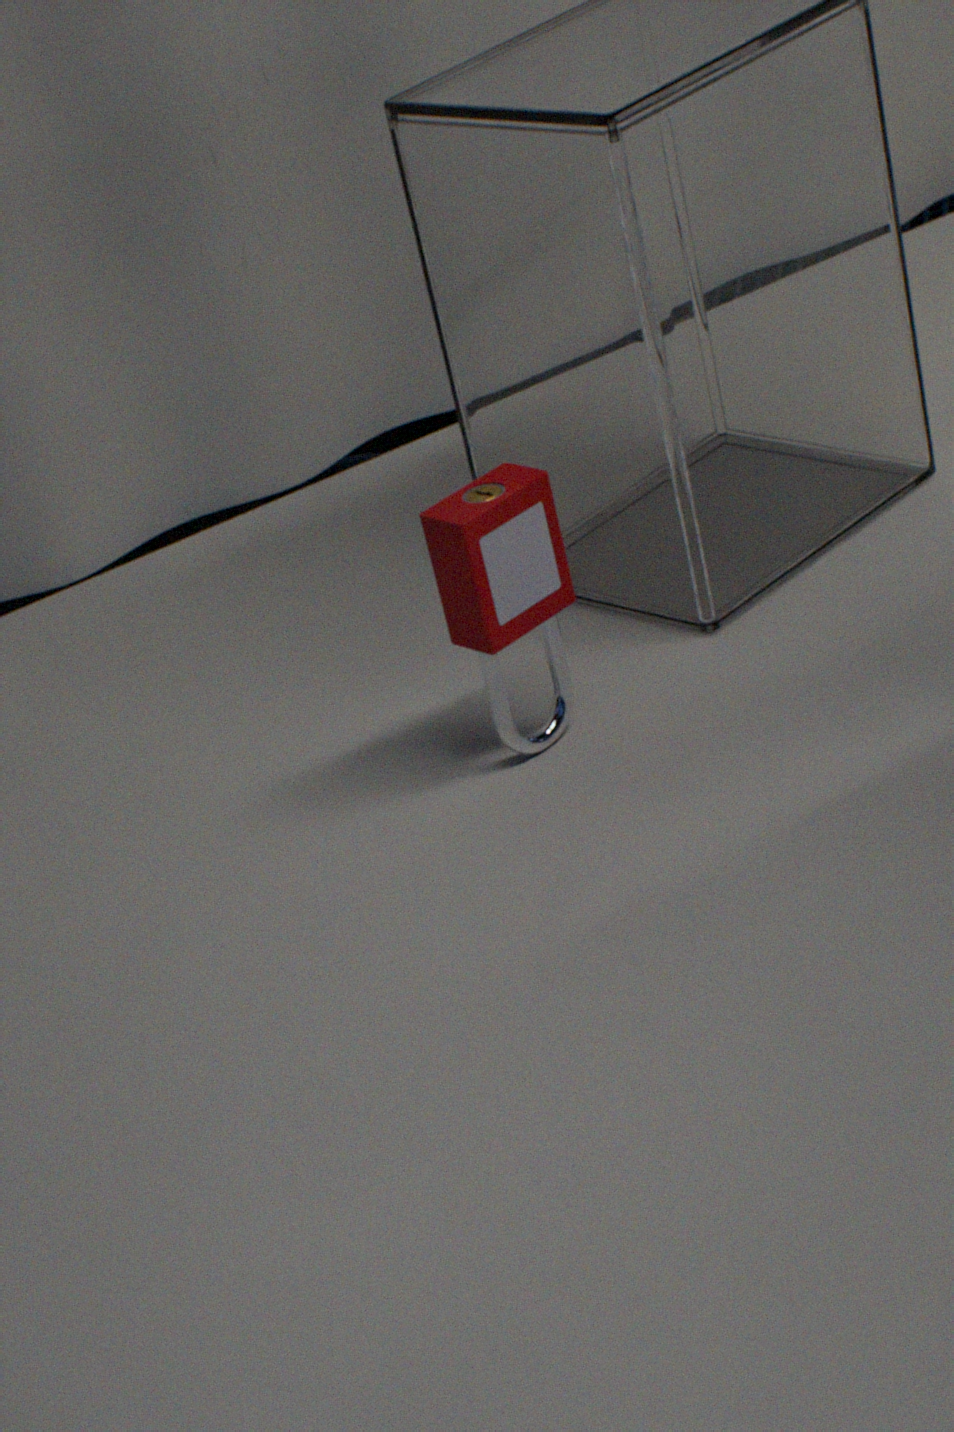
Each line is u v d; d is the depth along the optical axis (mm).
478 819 778
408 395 1063
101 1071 706
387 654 887
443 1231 616
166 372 1001
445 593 772
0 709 916
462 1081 666
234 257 991
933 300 1057
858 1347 553
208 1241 632
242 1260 623
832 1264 577
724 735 789
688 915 709
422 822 784
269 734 855
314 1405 574
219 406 1012
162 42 950
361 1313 597
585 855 747
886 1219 585
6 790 862
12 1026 735
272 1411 575
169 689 901
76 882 798
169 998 730
